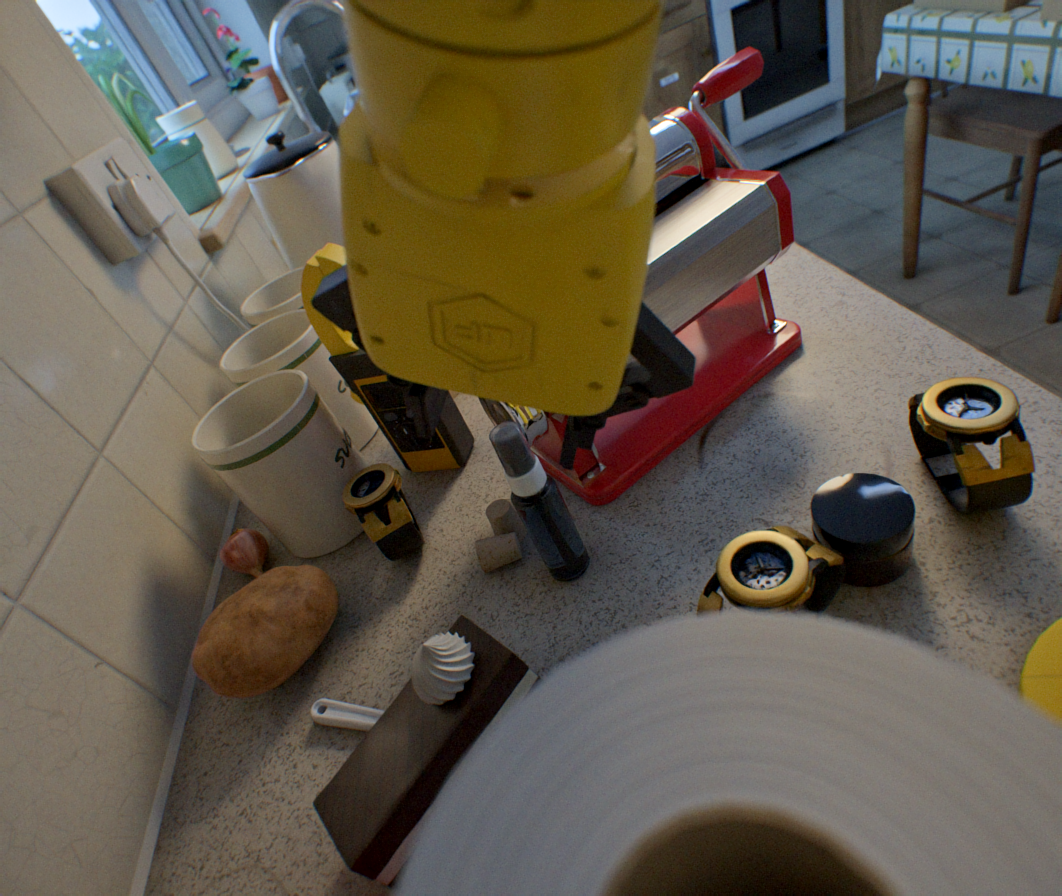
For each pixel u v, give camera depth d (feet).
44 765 1.122
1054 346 5.292
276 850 1.158
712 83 1.559
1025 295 5.849
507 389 0.782
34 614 1.225
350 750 1.259
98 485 1.533
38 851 1.053
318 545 1.703
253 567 1.745
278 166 2.434
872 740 0.300
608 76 0.441
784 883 0.356
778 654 0.345
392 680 1.349
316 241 2.525
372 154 0.553
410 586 1.536
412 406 0.950
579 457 1.504
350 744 1.269
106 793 1.216
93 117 2.257
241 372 1.814
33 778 1.094
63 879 1.073
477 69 0.411
